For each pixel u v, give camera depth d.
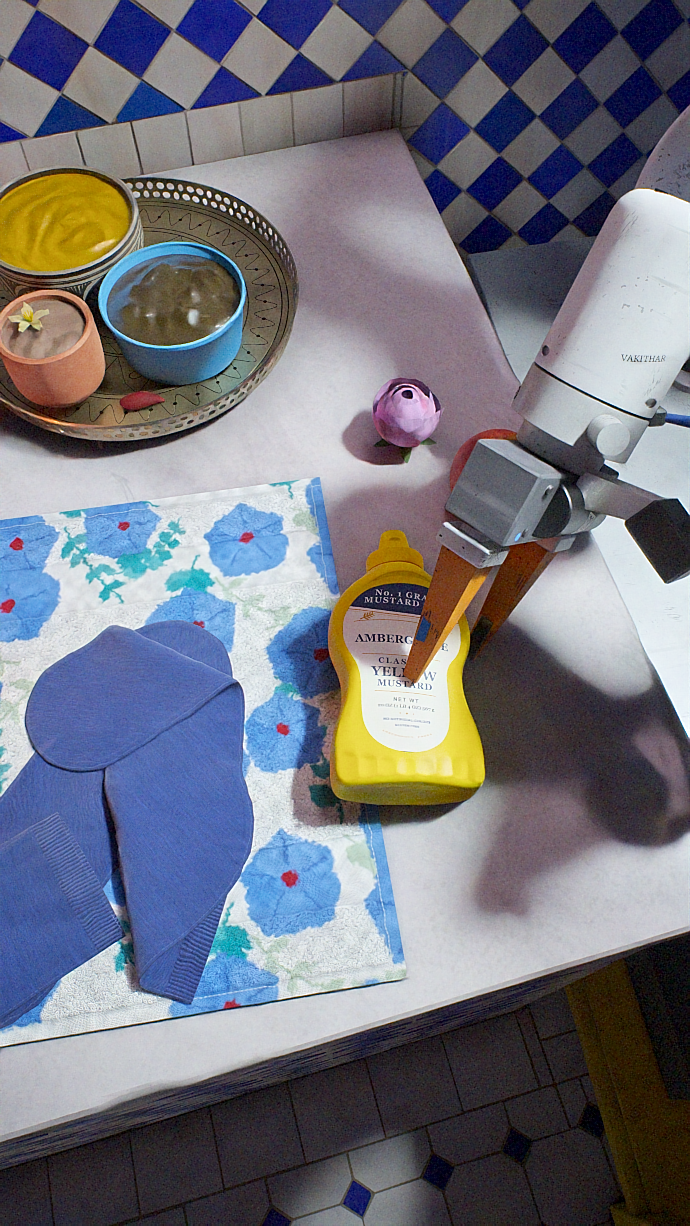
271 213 0.863
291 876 0.577
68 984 0.549
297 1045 0.537
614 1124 1.085
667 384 0.506
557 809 0.599
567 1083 1.228
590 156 1.018
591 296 0.491
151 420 0.725
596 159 1.024
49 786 0.603
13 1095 0.525
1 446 0.739
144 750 0.611
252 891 0.573
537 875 0.580
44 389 0.691
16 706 0.631
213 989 0.547
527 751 0.618
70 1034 0.536
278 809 0.597
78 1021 0.539
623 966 1.154
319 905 0.569
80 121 0.830
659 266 0.469
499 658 0.650
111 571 0.680
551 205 1.063
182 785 0.601
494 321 0.986
